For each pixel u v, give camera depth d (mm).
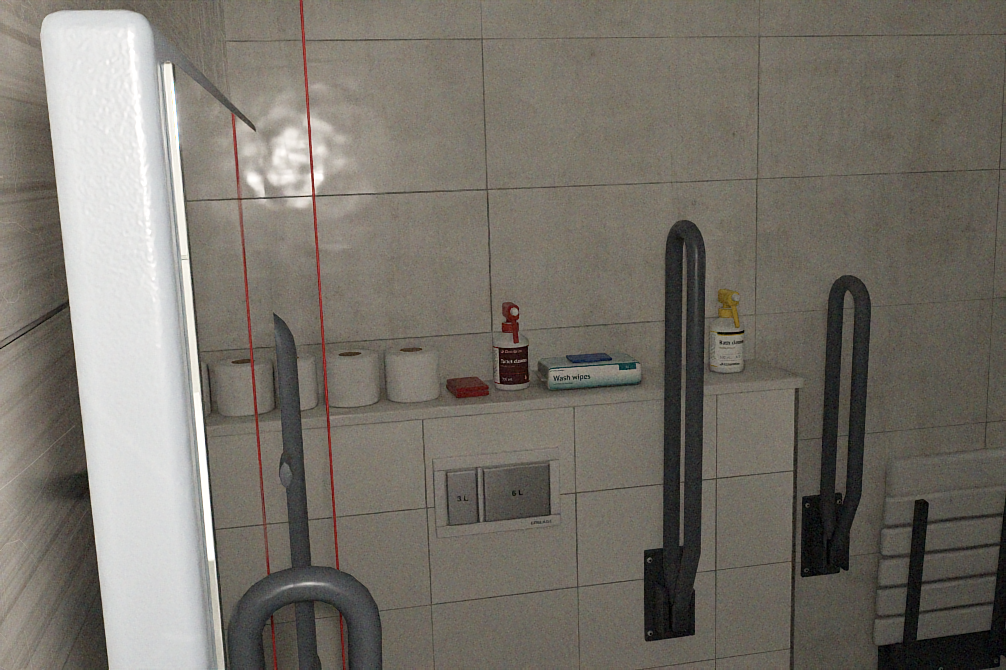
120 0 695
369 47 1954
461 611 1975
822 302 2246
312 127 1957
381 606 1939
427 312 2064
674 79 2091
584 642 2042
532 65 2026
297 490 1119
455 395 1958
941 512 2327
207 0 1496
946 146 2246
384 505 1907
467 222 2051
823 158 2190
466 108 2012
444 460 1902
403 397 1928
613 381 2003
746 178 2160
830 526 2285
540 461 1953
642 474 2007
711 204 2154
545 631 2020
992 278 2326
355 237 2009
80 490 479
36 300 423
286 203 1970
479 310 2086
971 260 2307
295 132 1952
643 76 2077
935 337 2321
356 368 1895
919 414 2346
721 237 2171
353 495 1891
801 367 2262
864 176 2217
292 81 1935
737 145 2144
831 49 2152
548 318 2120
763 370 2116
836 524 2237
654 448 2003
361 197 1998
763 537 2088
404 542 1927
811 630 2382
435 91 1994
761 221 2184
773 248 2200
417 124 1998
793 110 2157
